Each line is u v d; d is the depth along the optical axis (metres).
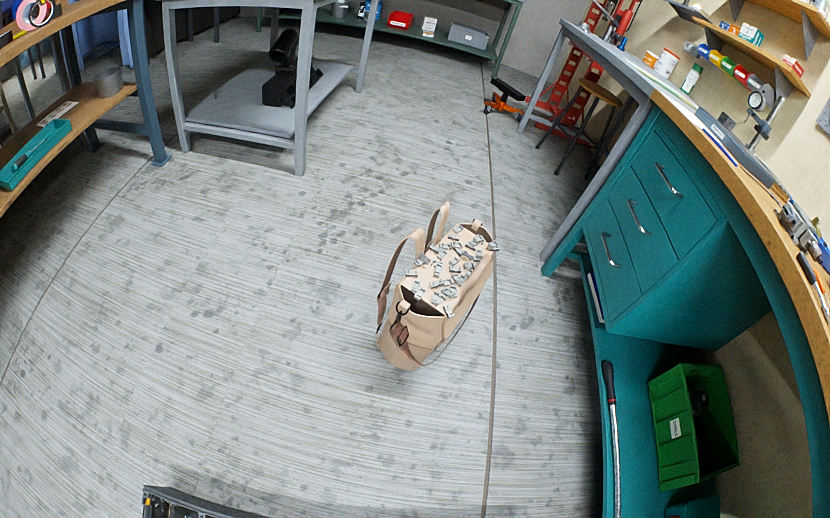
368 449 0.827
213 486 0.639
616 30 1.662
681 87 1.288
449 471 0.825
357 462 0.796
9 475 0.293
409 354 0.843
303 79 1.107
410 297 0.993
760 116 0.822
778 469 0.431
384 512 0.714
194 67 2.085
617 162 1.019
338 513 0.687
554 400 1.032
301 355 0.964
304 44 1.000
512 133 2.232
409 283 0.781
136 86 1.007
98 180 1.172
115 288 0.900
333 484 0.739
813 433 0.172
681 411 0.724
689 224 0.621
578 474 0.858
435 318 0.746
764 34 0.685
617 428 0.773
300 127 1.270
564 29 1.611
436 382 1.005
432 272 0.816
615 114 2.134
